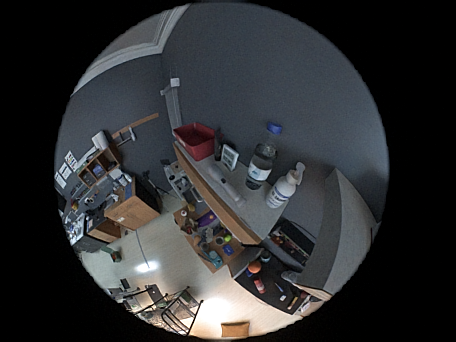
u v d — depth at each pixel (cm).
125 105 56.2
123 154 86.9
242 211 23.7
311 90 8.2
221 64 18.8
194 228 79.6
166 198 184.3
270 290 25.1
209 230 77.4
